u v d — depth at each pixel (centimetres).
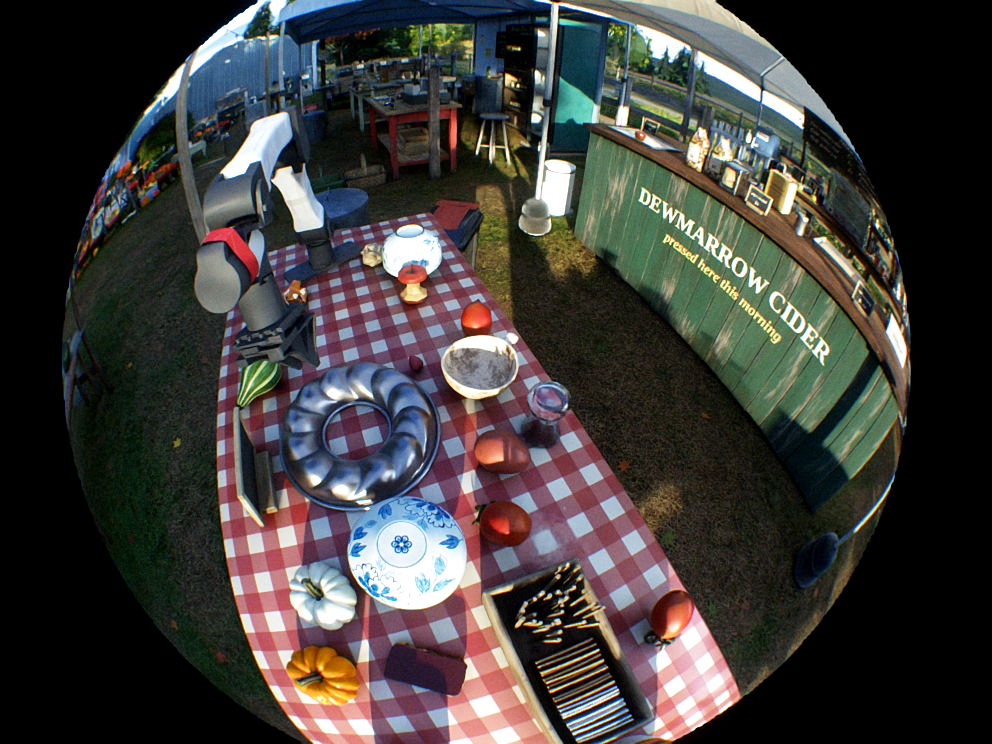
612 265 243.1
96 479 106.5
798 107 195.9
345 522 45.8
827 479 113.1
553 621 28.6
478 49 582.0
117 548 83.2
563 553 44.3
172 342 188.6
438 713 28.4
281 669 29.0
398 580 33.1
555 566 36.5
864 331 83.6
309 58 1095.0
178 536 109.2
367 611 37.7
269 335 38.7
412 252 75.4
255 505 42.0
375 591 32.9
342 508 46.5
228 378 61.1
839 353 103.4
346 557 42.4
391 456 49.4
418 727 26.3
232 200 31.4
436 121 304.0
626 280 234.4
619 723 22.2
